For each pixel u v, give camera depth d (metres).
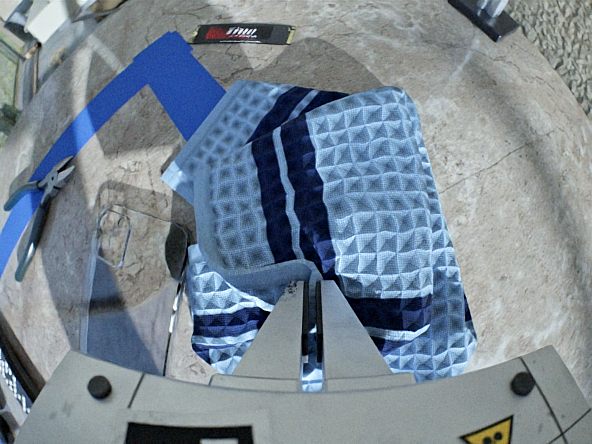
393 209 0.118
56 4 0.327
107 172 0.161
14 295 0.153
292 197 0.131
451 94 0.157
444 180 0.149
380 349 0.105
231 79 0.164
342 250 0.120
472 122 0.153
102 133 0.166
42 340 0.147
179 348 0.143
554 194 0.144
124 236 0.154
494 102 0.155
